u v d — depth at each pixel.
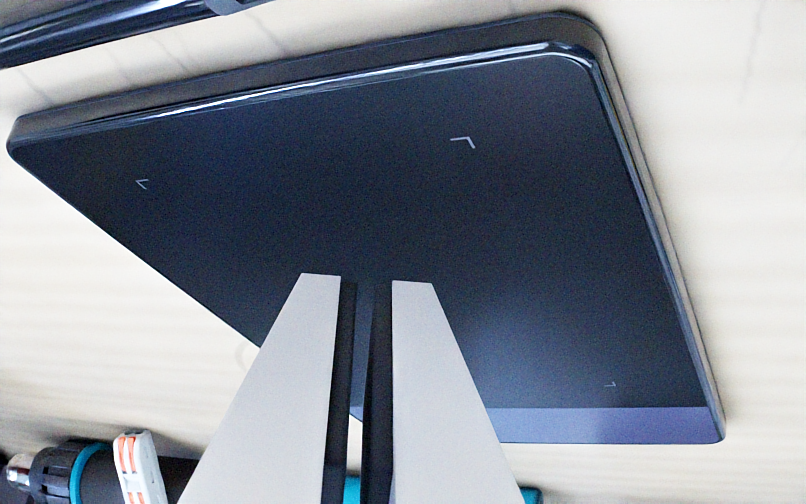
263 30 0.128
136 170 0.155
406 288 0.102
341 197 0.153
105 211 0.172
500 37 0.115
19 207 0.194
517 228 0.153
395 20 0.122
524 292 0.176
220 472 0.071
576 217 0.147
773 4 0.107
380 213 0.156
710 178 0.144
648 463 0.299
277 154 0.144
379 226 0.160
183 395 0.310
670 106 0.129
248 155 0.145
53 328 0.268
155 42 0.134
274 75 0.130
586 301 0.175
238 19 0.127
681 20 0.113
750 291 0.177
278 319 0.093
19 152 0.156
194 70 0.140
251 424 0.077
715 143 0.136
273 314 0.206
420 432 0.078
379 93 0.125
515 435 0.264
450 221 0.155
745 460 0.282
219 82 0.135
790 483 0.301
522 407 0.239
